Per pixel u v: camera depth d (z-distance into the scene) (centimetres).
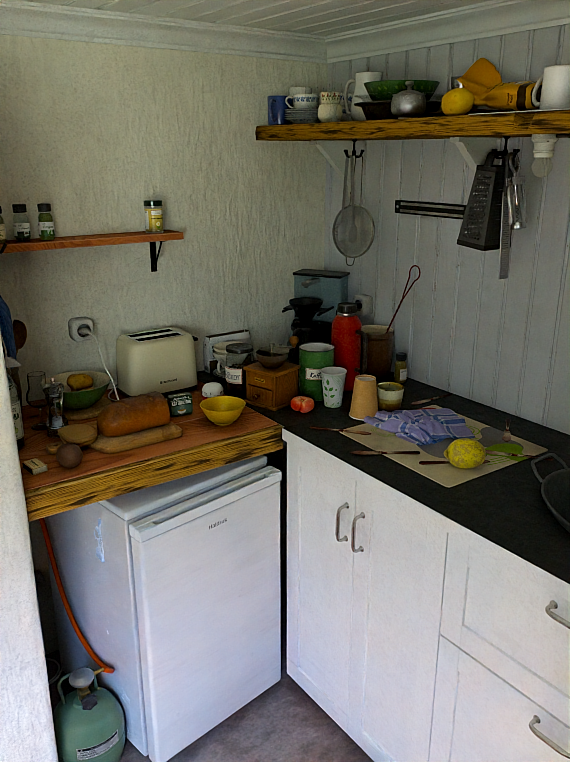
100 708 186.0
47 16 181.6
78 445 174.9
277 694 218.5
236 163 229.0
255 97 226.7
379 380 230.2
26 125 189.0
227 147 225.6
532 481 160.6
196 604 183.6
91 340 215.9
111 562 179.0
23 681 161.0
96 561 185.6
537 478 162.1
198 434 187.4
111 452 175.2
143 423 183.4
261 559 198.4
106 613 188.6
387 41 212.3
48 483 159.7
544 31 172.1
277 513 198.8
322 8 184.0
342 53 229.9
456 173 202.5
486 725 149.7
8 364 161.7
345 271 252.1
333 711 199.9
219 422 191.4
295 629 209.3
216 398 199.8
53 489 158.0
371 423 192.4
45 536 202.7
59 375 209.5
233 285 240.7
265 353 211.5
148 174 212.5
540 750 138.2
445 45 197.3
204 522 178.8
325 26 210.2
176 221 222.0
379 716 182.5
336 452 176.2
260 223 240.5
